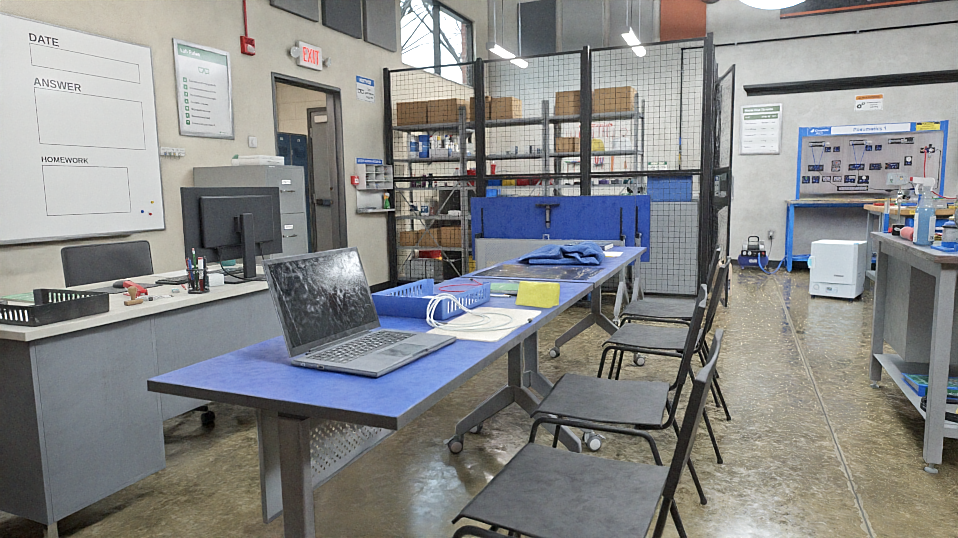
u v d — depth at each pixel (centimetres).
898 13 742.2
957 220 244.1
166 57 420.0
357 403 109.8
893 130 744.9
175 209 430.6
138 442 214.8
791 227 758.7
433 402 115.3
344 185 612.9
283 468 124.2
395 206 707.4
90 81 370.1
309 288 144.4
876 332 333.3
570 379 217.1
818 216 801.0
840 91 775.1
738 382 350.0
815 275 603.2
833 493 223.0
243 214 267.7
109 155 382.8
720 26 819.8
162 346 222.6
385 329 161.4
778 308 556.4
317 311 144.5
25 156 337.7
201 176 434.6
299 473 122.6
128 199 395.6
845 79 763.7
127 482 211.3
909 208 530.6
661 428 175.6
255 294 265.0
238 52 479.8
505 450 264.4
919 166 738.0
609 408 190.0
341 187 613.0
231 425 298.0
